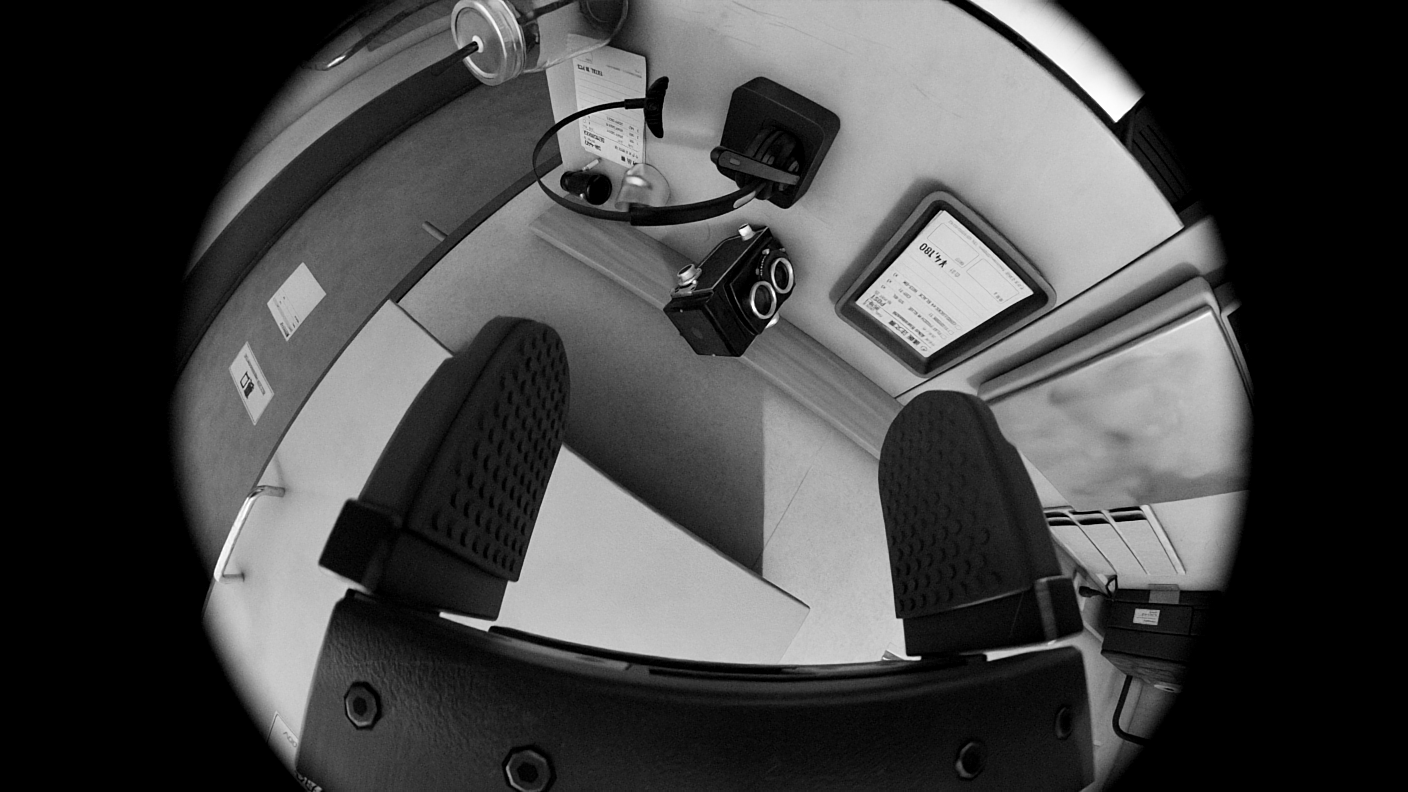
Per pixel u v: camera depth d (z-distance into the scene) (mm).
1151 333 138
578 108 311
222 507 351
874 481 453
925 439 74
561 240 445
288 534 194
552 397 75
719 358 465
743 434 441
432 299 422
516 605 226
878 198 250
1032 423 277
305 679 160
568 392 86
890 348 364
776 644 248
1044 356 245
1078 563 447
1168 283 127
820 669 54
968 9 359
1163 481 190
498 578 61
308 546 197
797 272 381
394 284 551
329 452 223
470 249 453
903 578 72
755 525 413
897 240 251
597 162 375
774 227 344
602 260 445
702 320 325
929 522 67
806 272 373
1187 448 153
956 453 63
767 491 426
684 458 421
